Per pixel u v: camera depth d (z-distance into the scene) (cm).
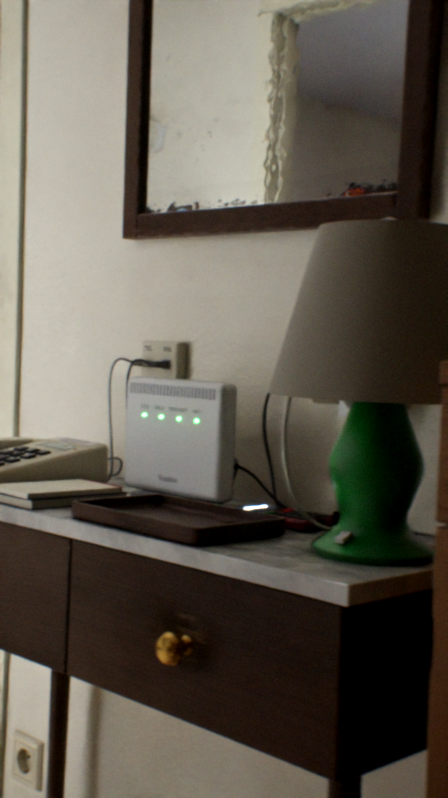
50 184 181.5
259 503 144.9
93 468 151.6
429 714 95.2
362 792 137.4
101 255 172.5
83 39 174.8
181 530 112.5
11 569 133.9
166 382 142.9
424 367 100.9
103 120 171.7
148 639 116.3
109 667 120.9
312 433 142.3
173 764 161.6
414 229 103.4
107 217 171.3
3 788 191.8
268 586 103.4
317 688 100.0
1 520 134.3
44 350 183.3
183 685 112.5
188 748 159.3
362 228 104.1
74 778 178.0
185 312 159.1
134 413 147.2
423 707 107.9
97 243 173.1
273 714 103.8
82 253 175.8
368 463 107.0
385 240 103.1
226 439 136.5
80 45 175.4
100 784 173.4
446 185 127.9
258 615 105.1
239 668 106.9
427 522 130.0
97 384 173.5
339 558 107.2
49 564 128.5
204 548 110.8
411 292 102.1
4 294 189.1
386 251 102.9
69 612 126.5
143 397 145.9
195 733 158.3
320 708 99.8
